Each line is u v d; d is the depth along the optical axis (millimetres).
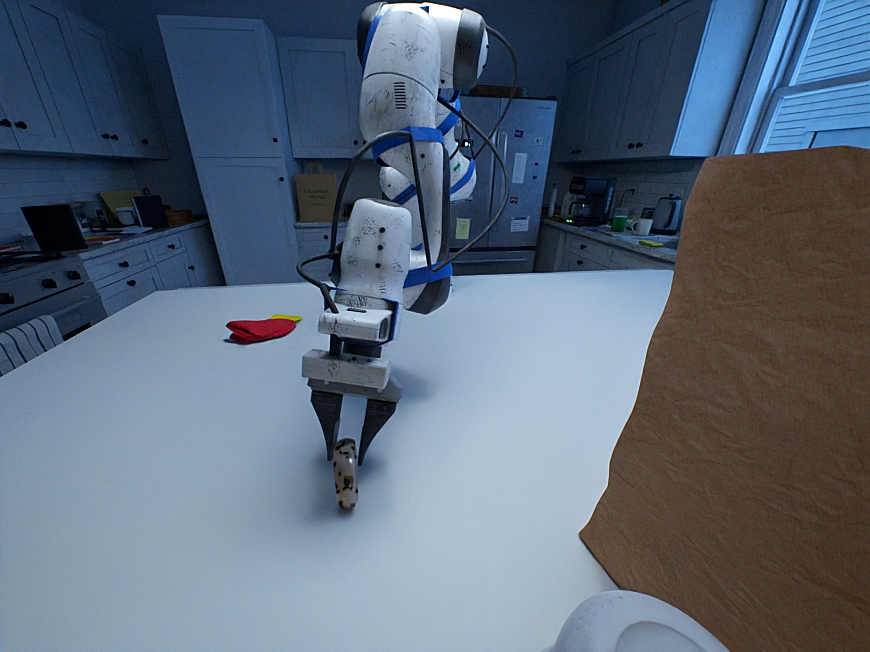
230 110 2062
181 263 2245
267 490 372
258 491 371
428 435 453
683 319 199
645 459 241
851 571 140
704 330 190
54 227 1456
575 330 763
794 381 150
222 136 2116
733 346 176
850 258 131
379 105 412
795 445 152
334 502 359
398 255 377
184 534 324
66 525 329
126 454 417
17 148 1460
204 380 570
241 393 537
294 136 2391
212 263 2662
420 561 304
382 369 322
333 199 2409
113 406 503
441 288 470
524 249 2556
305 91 2290
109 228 2002
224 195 2265
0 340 1046
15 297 1159
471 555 309
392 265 372
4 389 539
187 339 711
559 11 2549
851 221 128
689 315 196
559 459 415
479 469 401
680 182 2090
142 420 475
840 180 130
